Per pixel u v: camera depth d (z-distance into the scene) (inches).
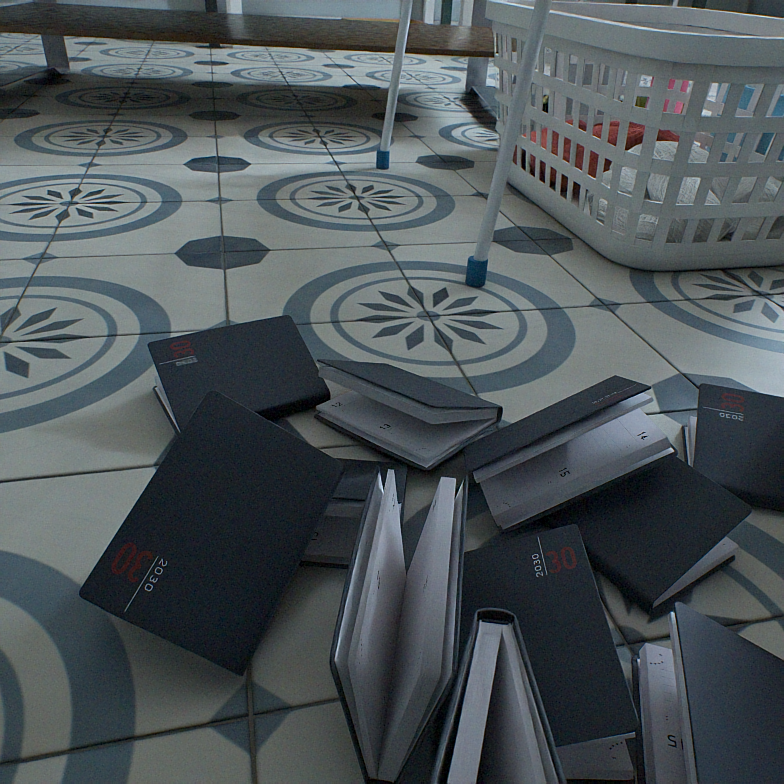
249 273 30.04
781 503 18.00
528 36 25.11
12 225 33.49
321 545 15.93
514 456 16.32
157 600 12.74
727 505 15.76
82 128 51.33
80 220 34.59
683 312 28.84
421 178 44.49
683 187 31.86
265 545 13.78
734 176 29.79
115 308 26.49
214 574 13.25
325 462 14.79
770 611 15.42
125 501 17.40
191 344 20.91
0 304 26.29
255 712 12.79
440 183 43.71
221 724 12.56
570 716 11.43
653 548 15.58
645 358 25.23
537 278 31.19
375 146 51.34
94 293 27.52
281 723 12.60
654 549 15.56
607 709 11.30
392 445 19.27
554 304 28.87
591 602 13.02
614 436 16.82
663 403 22.64
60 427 19.87
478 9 71.19
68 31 49.93
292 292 28.58
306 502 14.37
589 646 12.31
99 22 55.31
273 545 13.85
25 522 16.60
